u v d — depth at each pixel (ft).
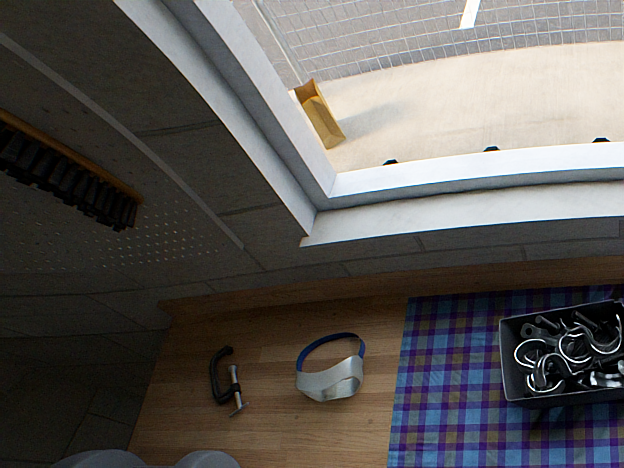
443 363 3.416
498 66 9.441
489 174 3.033
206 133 2.230
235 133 2.281
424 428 3.233
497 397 3.291
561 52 9.504
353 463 3.162
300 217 2.978
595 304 3.251
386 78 9.653
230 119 2.234
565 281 3.623
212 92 2.099
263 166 2.547
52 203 2.558
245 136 2.364
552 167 3.019
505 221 3.002
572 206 3.016
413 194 3.127
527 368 3.104
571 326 3.413
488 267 3.479
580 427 3.174
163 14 1.862
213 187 2.582
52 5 1.737
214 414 3.373
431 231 3.032
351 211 3.151
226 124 2.208
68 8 1.737
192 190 2.575
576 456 3.100
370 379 3.406
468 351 3.441
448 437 3.198
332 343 3.549
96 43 1.830
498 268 3.470
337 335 3.523
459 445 3.172
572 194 3.056
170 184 2.455
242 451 3.236
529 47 9.401
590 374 3.223
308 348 3.462
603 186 3.069
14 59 1.873
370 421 3.278
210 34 1.970
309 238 3.089
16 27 1.818
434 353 3.452
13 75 1.929
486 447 3.157
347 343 3.539
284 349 3.560
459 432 3.208
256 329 3.660
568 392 3.240
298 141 2.676
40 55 1.894
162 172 2.371
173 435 3.320
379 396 3.349
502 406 3.263
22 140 2.039
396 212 3.107
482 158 3.099
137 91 1.999
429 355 3.448
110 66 1.904
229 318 3.731
